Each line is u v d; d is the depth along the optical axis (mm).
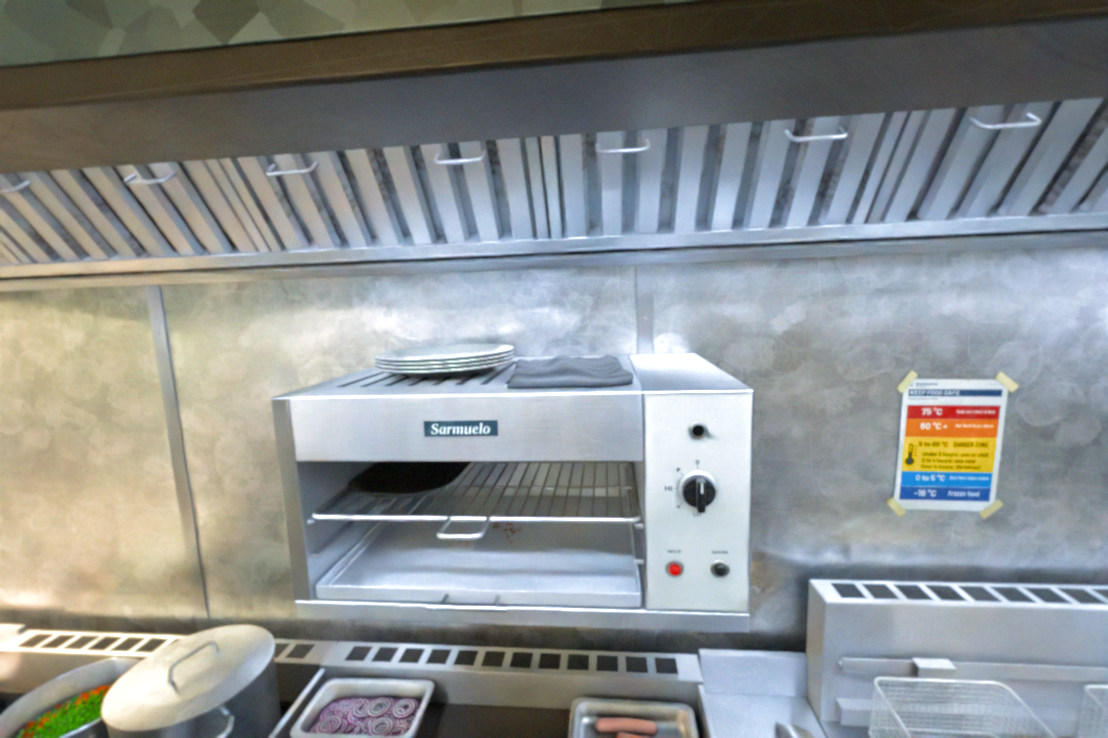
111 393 1270
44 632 1340
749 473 679
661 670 1126
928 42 119
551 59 123
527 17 123
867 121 664
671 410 677
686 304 1097
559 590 776
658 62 125
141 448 1285
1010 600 1017
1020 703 942
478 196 773
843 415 1099
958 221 752
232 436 1255
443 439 716
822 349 1082
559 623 741
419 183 774
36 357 1277
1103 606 989
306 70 129
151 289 1213
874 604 1027
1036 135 691
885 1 114
